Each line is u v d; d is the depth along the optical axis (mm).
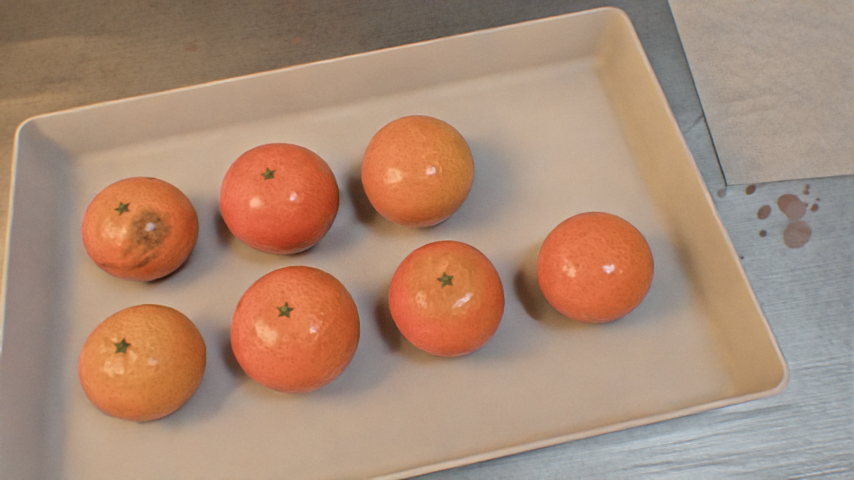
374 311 374
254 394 356
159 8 488
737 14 459
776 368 317
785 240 385
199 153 427
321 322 320
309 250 393
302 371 318
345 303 333
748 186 401
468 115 430
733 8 462
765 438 337
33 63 471
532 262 383
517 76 440
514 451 302
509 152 416
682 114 426
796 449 334
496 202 401
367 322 371
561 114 427
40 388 354
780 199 396
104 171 424
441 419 346
